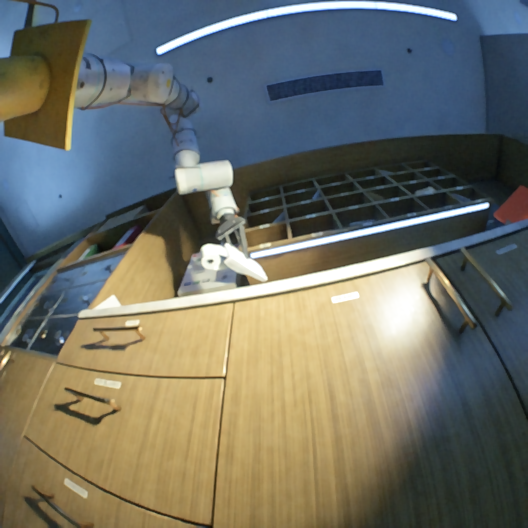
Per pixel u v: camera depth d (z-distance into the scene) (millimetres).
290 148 2187
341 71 1692
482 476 94
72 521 91
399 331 316
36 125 239
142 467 218
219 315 457
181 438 260
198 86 1817
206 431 266
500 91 1253
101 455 229
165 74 478
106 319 533
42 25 133
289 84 1812
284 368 329
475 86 1487
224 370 351
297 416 261
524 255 301
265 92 1866
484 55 1189
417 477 140
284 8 1333
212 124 2047
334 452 207
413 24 1258
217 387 326
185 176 761
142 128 2027
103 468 209
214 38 1537
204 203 1565
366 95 1816
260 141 2152
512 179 1092
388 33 1386
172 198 1385
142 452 240
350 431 223
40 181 2255
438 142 1222
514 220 581
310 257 948
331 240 883
